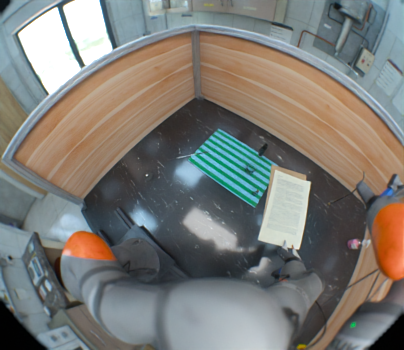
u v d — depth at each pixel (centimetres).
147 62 63.7
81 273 13.9
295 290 16.0
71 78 33.6
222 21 109.0
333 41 58.8
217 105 114.0
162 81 81.2
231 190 77.1
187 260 58.2
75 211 135.8
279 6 55.8
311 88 56.4
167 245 61.8
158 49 63.1
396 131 25.6
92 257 18.9
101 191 75.0
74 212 134.8
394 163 33.2
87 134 57.4
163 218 69.2
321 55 76.6
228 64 79.6
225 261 57.9
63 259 16.6
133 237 58.8
